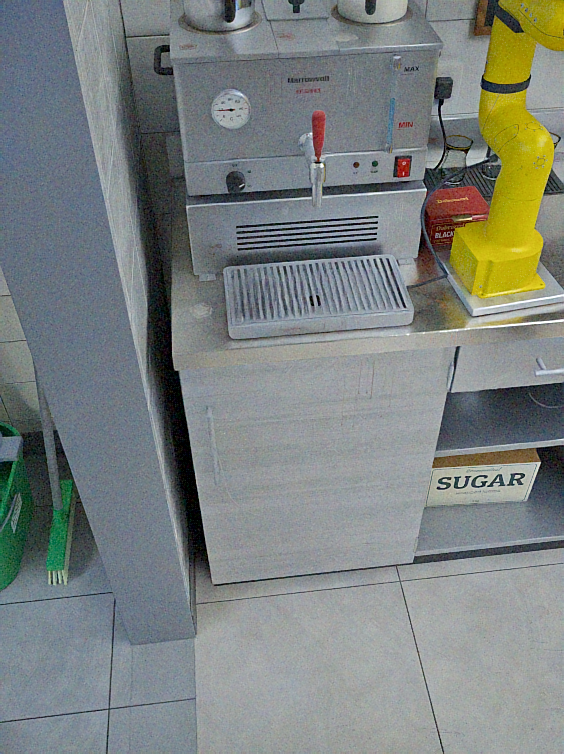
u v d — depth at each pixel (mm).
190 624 1772
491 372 1389
